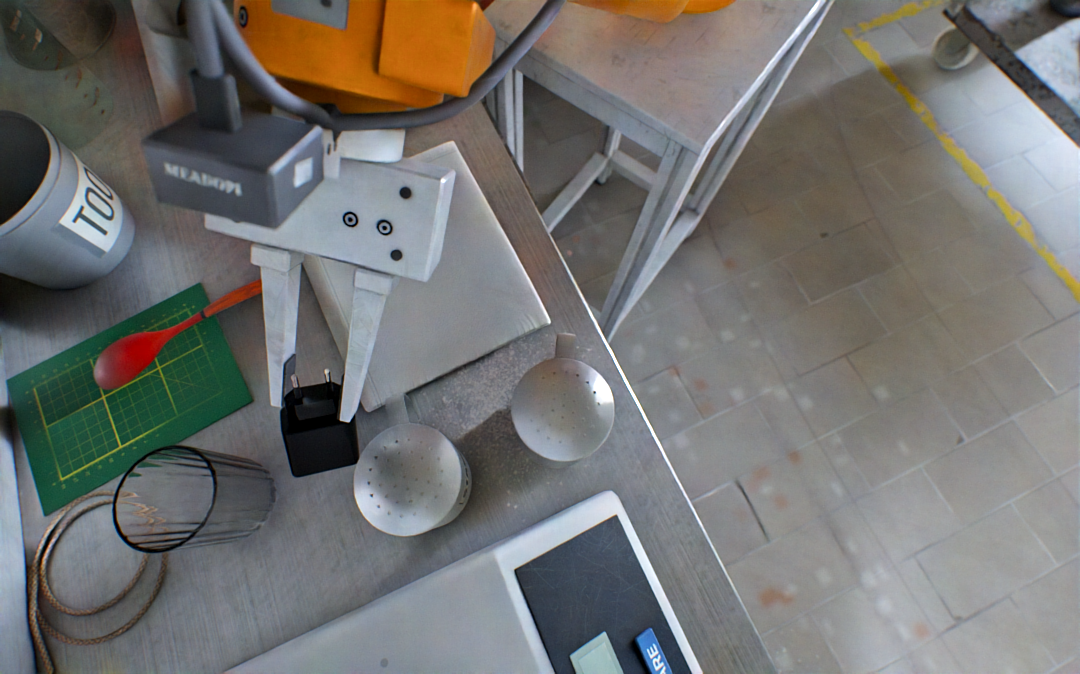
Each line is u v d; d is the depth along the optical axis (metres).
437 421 0.446
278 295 0.298
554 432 0.348
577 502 0.423
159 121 0.557
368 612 0.324
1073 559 1.176
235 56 0.164
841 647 1.121
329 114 0.225
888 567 1.174
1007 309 1.378
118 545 0.415
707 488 1.233
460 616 0.321
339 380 0.459
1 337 0.476
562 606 0.332
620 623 0.341
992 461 1.248
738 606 0.397
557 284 0.488
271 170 0.165
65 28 0.568
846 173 1.526
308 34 0.209
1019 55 1.412
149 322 0.476
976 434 1.270
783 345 1.350
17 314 0.483
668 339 1.359
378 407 0.449
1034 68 1.396
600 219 1.481
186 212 0.518
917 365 1.329
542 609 0.327
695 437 1.273
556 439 0.347
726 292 1.402
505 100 0.746
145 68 0.582
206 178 0.167
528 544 0.344
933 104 1.607
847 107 1.606
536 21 0.242
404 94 0.233
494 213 0.515
